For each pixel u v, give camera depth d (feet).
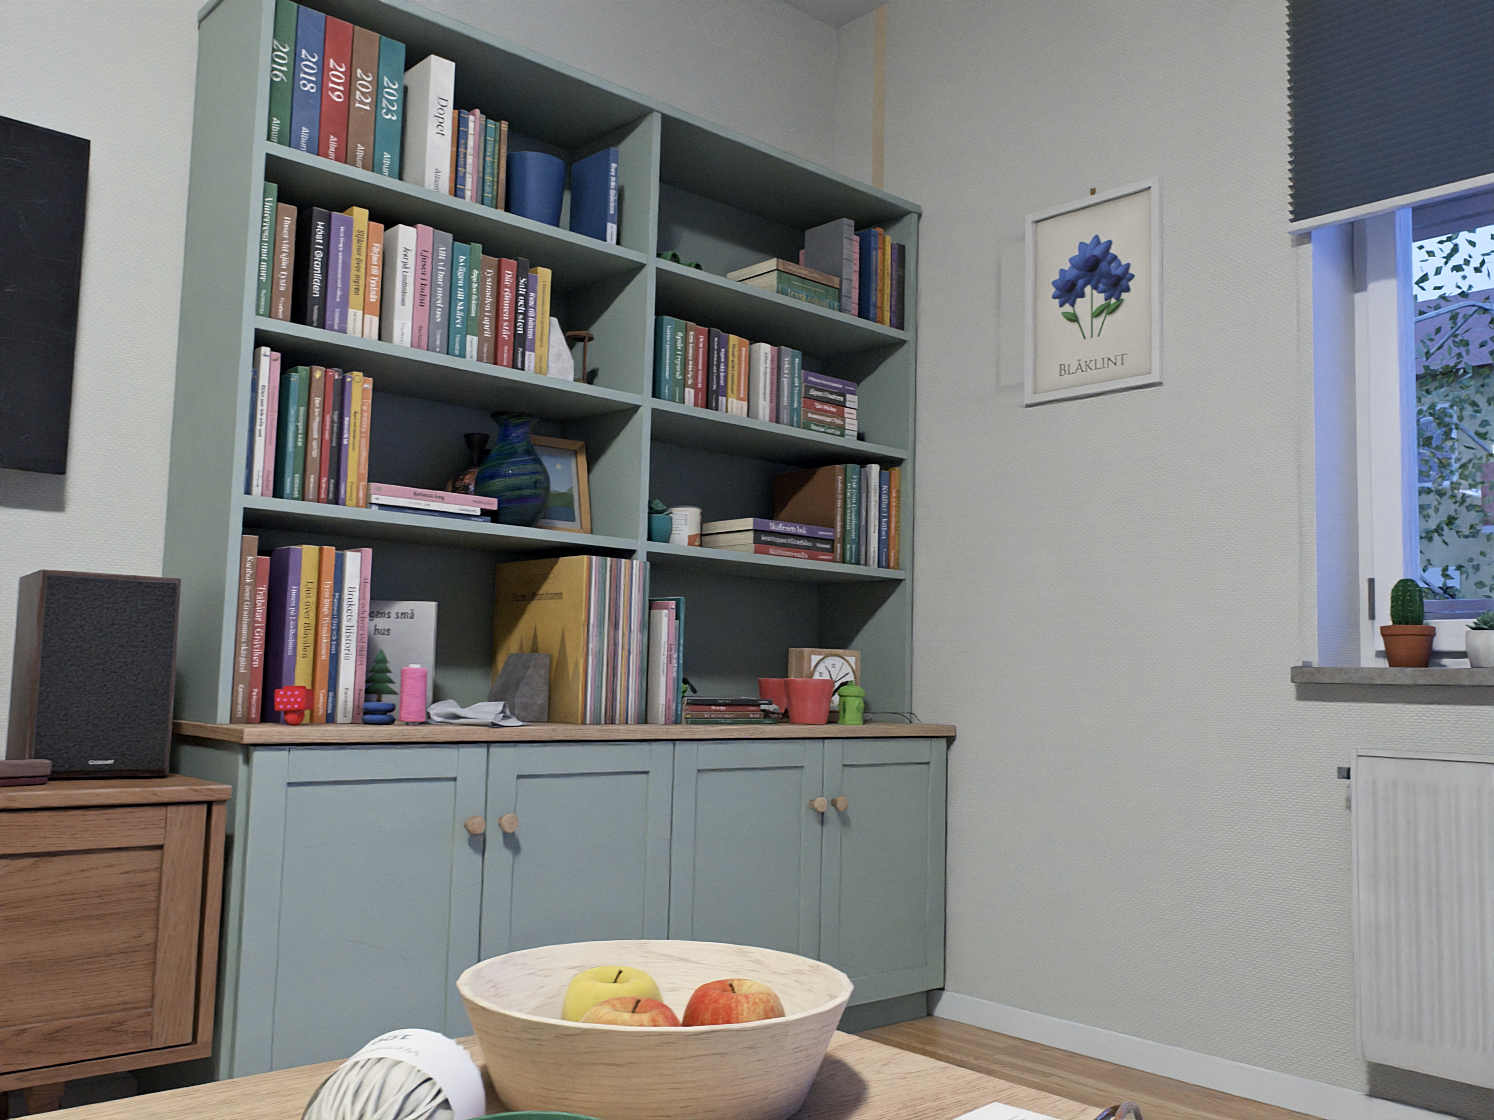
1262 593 8.199
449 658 8.585
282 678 6.884
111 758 6.226
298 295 7.235
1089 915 8.923
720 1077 2.573
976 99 10.269
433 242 7.670
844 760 9.085
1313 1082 7.682
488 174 8.010
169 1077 6.701
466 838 7.092
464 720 7.285
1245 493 8.337
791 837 8.740
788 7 11.144
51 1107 5.731
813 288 9.793
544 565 8.342
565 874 7.531
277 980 6.387
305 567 7.014
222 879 6.397
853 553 9.945
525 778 7.386
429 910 6.948
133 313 7.440
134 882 5.872
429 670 7.824
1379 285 8.325
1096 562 9.112
